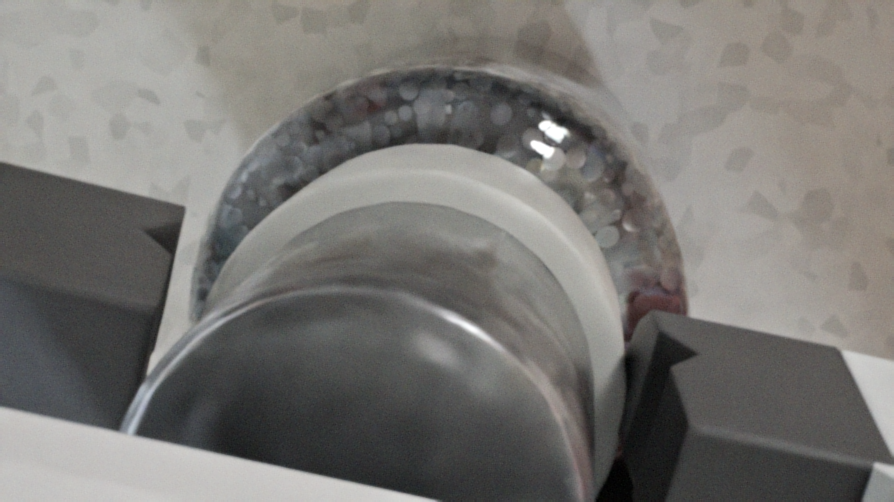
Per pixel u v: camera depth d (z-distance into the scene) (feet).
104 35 0.627
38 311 0.306
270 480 0.196
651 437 0.336
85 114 0.629
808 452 0.315
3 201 0.329
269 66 0.625
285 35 0.623
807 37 0.615
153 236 0.336
